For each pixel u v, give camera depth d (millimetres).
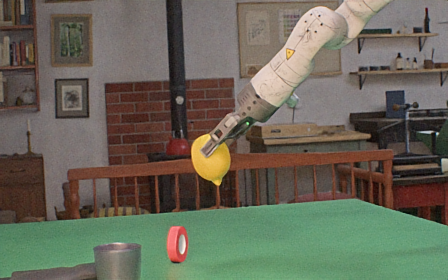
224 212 2608
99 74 7525
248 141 7829
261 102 1681
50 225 2490
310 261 1836
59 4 7427
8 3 7101
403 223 2260
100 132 7549
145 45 7598
